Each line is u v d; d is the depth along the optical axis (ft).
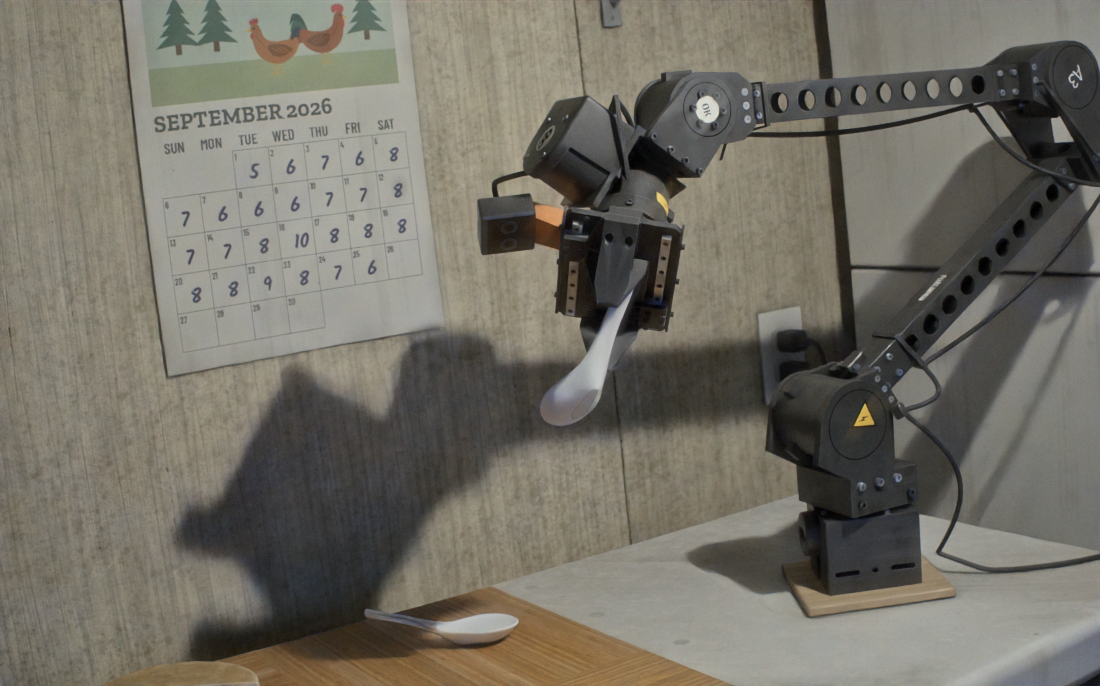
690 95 3.498
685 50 5.283
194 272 4.302
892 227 5.339
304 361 4.535
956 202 5.035
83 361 4.136
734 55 5.413
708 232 5.396
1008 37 4.682
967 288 4.088
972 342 5.085
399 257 4.678
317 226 4.516
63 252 4.080
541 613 4.079
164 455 4.296
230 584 4.440
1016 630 3.494
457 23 4.752
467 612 4.156
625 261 3.212
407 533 4.779
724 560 4.419
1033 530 4.965
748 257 5.512
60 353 4.095
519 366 4.977
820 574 4.032
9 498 4.032
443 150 4.758
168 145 4.224
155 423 4.274
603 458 5.198
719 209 5.418
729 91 3.543
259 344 4.437
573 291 3.483
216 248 4.336
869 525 3.845
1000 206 4.146
